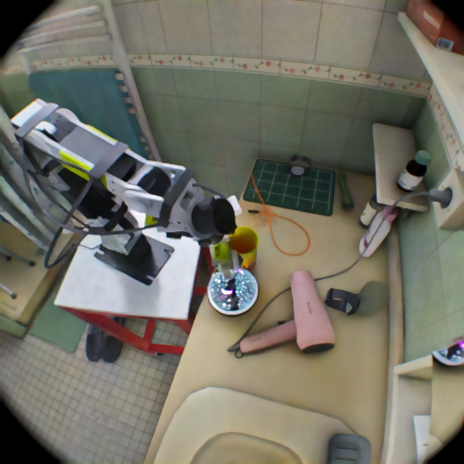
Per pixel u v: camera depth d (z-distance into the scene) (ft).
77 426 3.747
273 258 2.413
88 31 2.437
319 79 2.332
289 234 2.563
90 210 1.693
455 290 1.348
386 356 1.882
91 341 4.393
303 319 1.845
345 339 1.976
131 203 1.327
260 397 1.742
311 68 2.271
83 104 2.864
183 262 2.332
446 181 1.443
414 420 0.832
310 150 3.010
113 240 1.912
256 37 2.175
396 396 0.925
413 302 1.804
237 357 1.888
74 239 5.709
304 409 1.684
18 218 4.622
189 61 2.511
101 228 1.789
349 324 2.041
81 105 2.871
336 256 2.404
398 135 2.354
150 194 1.295
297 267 2.352
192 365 1.905
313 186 2.917
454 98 0.855
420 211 1.987
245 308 1.970
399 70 2.052
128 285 2.216
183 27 2.243
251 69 2.429
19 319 4.539
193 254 2.377
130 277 2.260
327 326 1.798
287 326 1.905
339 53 2.098
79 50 2.647
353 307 1.912
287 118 2.760
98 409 3.927
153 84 2.829
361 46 1.998
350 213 2.691
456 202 1.306
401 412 0.886
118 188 1.316
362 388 1.765
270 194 2.867
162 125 3.294
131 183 1.280
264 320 2.087
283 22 2.018
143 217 2.649
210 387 1.786
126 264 2.267
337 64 2.178
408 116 2.351
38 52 2.741
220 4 2.013
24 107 3.614
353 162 2.975
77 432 3.690
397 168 2.087
